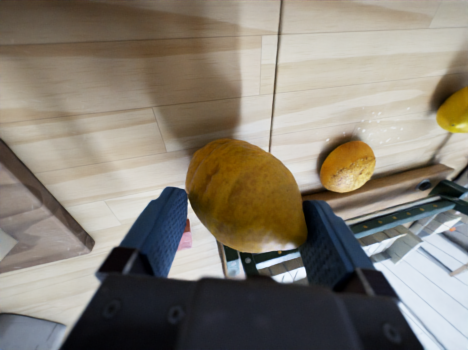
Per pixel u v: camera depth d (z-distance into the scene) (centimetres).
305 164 21.6
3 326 22.3
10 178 12.3
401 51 16.1
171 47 11.6
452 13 15.3
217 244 27.0
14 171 12.4
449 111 19.3
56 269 20.9
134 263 6.2
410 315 194.3
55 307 25.4
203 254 27.6
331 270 7.6
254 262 20.7
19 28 9.4
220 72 13.2
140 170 16.2
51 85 11.1
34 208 14.0
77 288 24.1
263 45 12.9
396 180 26.9
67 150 13.6
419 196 31.3
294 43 13.4
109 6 9.8
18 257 16.4
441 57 17.7
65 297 24.6
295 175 22.3
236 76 13.6
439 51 17.2
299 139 19.0
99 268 5.8
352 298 5.2
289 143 19.0
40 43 9.9
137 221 7.7
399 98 19.4
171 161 16.5
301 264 28.8
